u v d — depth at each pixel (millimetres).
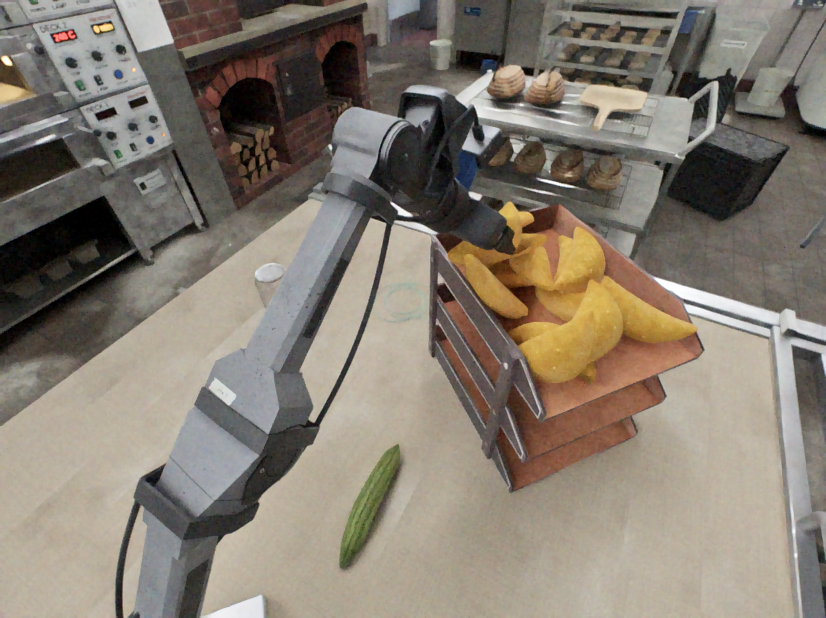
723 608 546
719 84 3419
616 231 2247
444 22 5352
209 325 917
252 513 339
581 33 2180
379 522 626
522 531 615
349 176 317
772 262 2432
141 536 616
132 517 322
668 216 2786
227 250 2575
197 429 332
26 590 569
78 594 565
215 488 309
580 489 657
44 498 657
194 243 2631
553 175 1929
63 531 622
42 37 1677
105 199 2141
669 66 4392
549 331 490
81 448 715
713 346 859
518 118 1722
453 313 765
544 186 1950
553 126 1659
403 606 552
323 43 3060
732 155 2525
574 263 584
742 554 590
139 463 695
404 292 985
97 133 1839
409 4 6107
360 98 3721
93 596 564
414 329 902
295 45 2855
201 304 964
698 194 2784
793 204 2873
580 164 1908
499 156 2010
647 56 2280
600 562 585
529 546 601
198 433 331
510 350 495
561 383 519
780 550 593
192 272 2428
